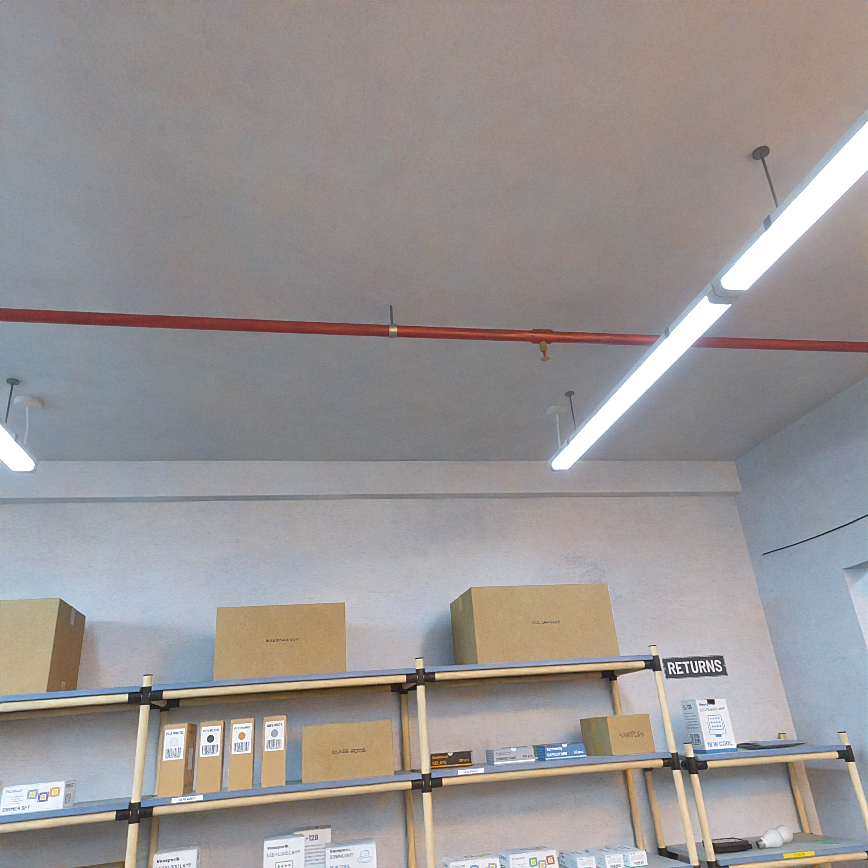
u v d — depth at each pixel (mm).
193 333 2134
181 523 2995
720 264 2009
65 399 2458
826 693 2961
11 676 2292
